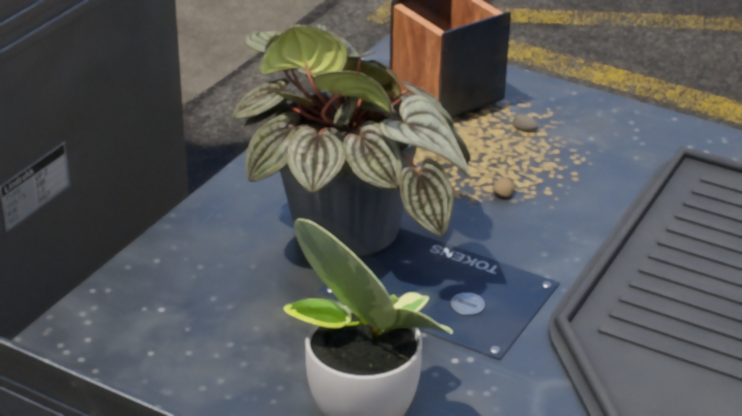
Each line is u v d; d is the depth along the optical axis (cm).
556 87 142.4
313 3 325.5
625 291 114.7
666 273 116.3
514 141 134.0
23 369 104.0
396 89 113.0
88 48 134.8
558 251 119.8
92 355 108.1
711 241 120.0
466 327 111.2
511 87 142.3
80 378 100.9
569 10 325.0
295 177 109.1
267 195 126.0
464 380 106.4
